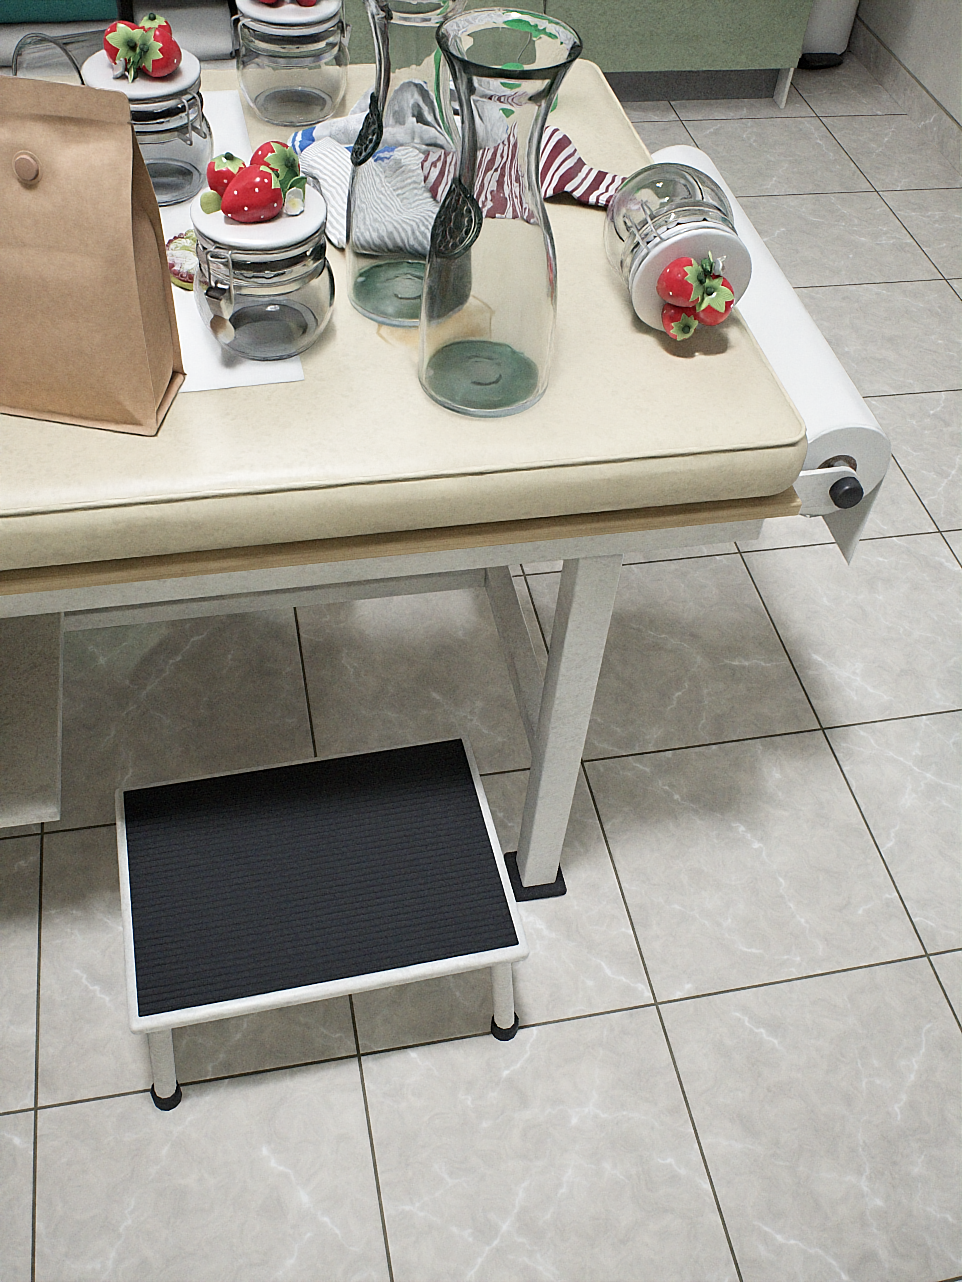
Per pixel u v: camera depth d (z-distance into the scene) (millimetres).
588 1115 1283
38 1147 1225
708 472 952
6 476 863
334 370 964
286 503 890
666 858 1494
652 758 1591
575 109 1280
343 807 1277
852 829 1539
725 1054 1336
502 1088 1296
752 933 1435
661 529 1021
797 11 2634
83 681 1612
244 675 1636
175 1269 1160
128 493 867
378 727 1595
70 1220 1182
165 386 909
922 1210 1240
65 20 2424
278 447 900
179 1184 1211
